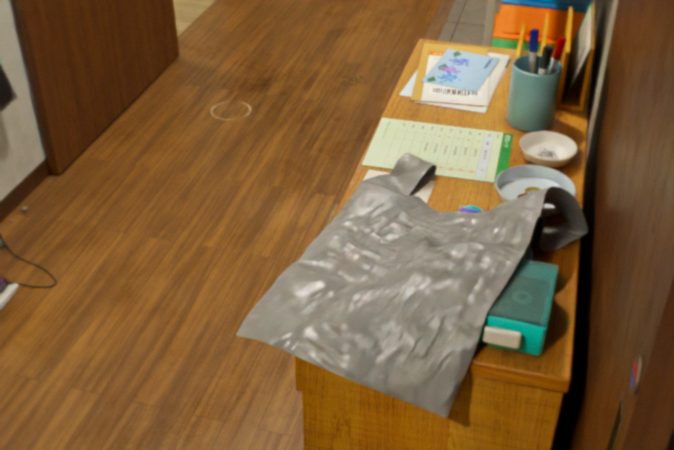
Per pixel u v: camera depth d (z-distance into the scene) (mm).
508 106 1349
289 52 3391
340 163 2706
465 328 927
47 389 1916
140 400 1890
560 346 946
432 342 931
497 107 1405
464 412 983
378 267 1027
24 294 2184
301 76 3215
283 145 2798
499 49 1592
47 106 2513
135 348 2024
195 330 2076
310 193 2566
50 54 2486
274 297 1004
